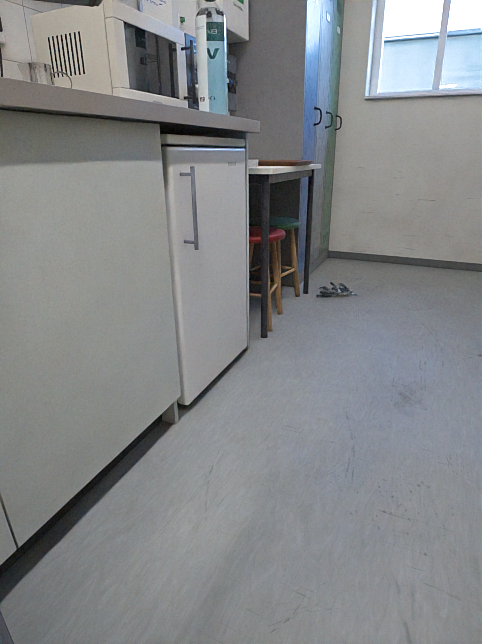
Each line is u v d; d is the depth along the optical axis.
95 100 0.732
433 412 1.316
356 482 1.038
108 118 0.817
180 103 1.299
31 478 0.757
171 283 1.098
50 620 0.726
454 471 1.069
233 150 1.324
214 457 1.130
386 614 0.734
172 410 1.254
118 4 0.997
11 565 0.824
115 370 0.937
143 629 0.713
